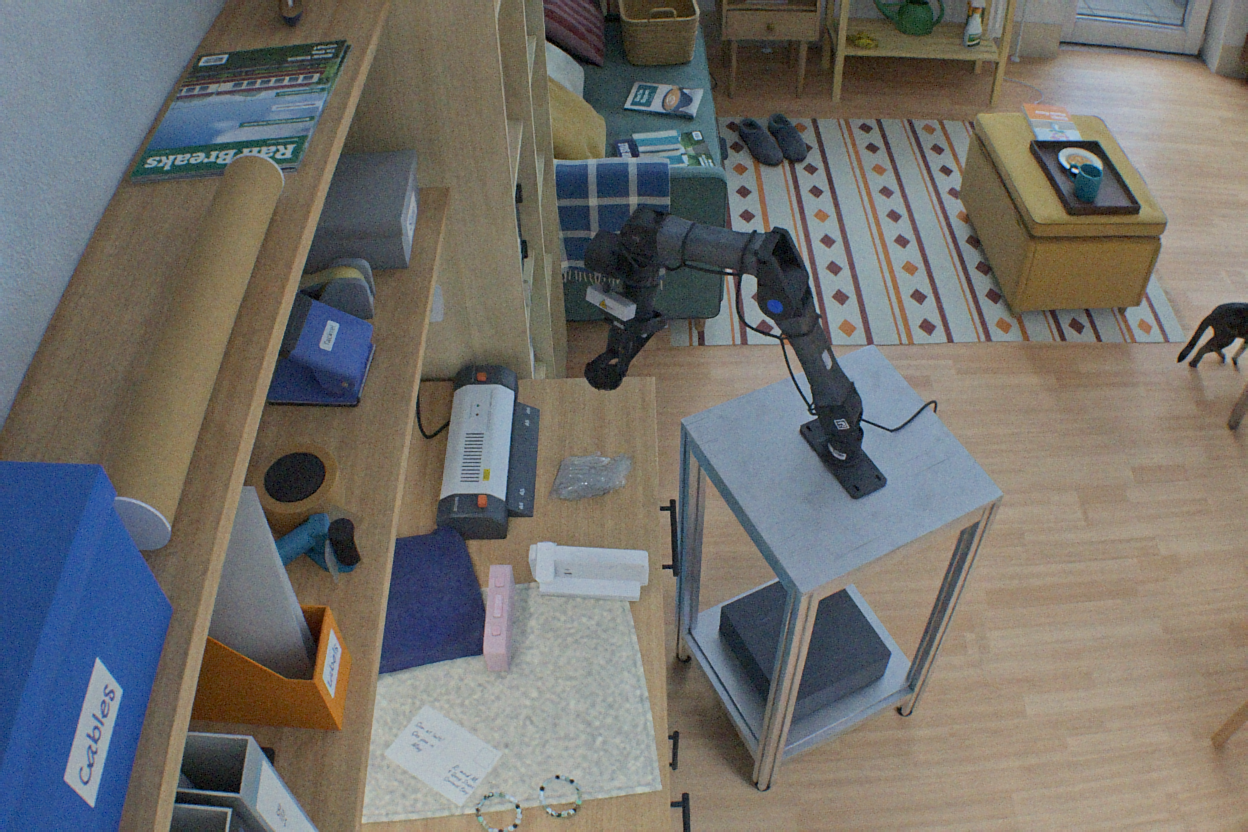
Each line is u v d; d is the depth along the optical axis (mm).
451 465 1873
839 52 4157
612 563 1694
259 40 1368
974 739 2461
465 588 1738
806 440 1997
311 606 1081
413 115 1696
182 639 754
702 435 2011
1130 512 2899
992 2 4246
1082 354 3329
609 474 1938
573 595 1753
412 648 1677
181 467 820
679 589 2428
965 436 3109
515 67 2122
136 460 789
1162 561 2779
